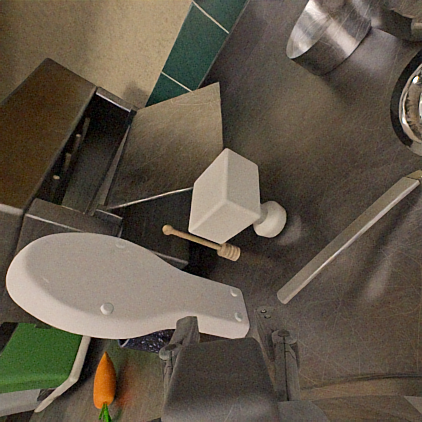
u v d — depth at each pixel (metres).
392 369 0.177
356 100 0.282
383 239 0.207
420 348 0.170
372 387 0.202
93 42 0.609
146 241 0.391
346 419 0.528
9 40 0.620
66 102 0.462
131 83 0.671
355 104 0.281
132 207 0.413
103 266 0.245
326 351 0.214
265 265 0.308
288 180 0.328
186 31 0.590
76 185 0.701
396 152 0.224
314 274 0.207
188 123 0.443
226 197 0.235
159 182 0.367
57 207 0.346
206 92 0.492
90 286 0.225
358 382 0.194
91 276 0.232
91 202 0.732
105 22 0.583
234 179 0.254
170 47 0.613
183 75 0.655
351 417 0.502
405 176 0.203
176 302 0.261
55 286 0.210
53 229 0.341
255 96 0.501
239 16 0.558
